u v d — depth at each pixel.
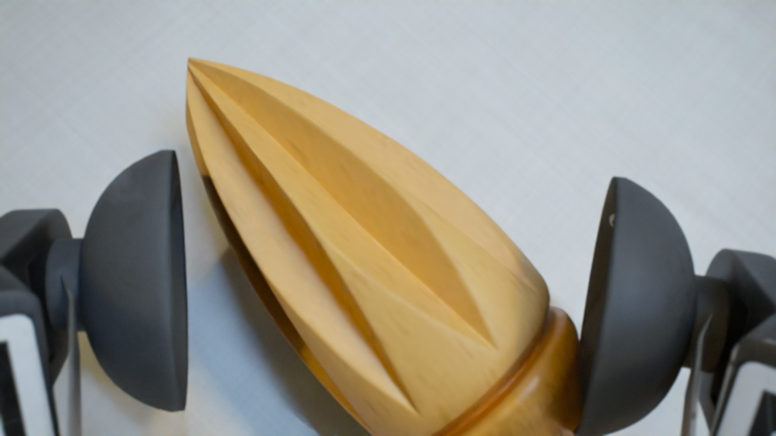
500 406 0.074
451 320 0.074
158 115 0.116
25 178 0.110
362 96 0.122
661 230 0.068
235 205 0.083
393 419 0.076
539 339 0.082
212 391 0.105
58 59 0.117
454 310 0.076
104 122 0.115
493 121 0.124
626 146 0.126
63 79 0.116
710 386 0.074
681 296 0.066
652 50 0.133
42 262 0.070
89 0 0.120
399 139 0.121
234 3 0.124
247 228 0.082
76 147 0.113
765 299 0.059
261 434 0.104
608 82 0.130
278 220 0.084
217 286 0.110
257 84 0.092
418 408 0.074
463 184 0.120
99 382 0.103
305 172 0.084
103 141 0.114
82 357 0.104
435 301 0.076
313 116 0.089
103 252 0.066
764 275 0.065
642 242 0.066
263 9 0.124
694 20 0.136
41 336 0.051
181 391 0.086
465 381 0.072
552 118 0.126
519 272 0.081
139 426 0.102
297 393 0.107
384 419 0.077
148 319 0.063
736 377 0.050
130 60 0.118
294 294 0.079
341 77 0.123
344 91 0.122
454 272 0.075
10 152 0.111
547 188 0.122
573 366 0.079
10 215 0.071
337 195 0.083
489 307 0.074
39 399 0.051
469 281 0.074
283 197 0.079
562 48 0.130
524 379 0.075
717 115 0.131
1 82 0.114
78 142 0.113
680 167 0.127
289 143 0.085
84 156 0.113
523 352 0.076
